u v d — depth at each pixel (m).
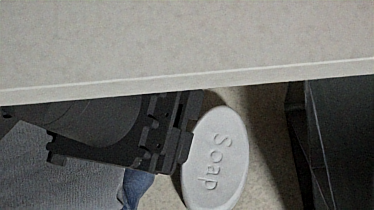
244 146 0.873
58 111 0.638
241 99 0.916
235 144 0.874
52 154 0.716
